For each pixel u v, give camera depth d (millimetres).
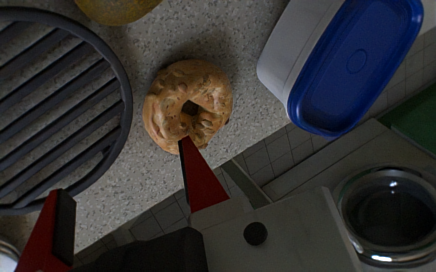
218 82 420
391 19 410
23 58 341
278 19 453
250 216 124
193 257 110
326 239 112
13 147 393
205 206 152
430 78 2174
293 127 1906
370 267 1605
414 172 1772
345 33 393
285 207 122
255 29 446
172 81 404
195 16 409
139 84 418
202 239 124
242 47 450
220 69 427
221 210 146
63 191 189
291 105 408
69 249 177
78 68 384
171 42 411
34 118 369
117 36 385
